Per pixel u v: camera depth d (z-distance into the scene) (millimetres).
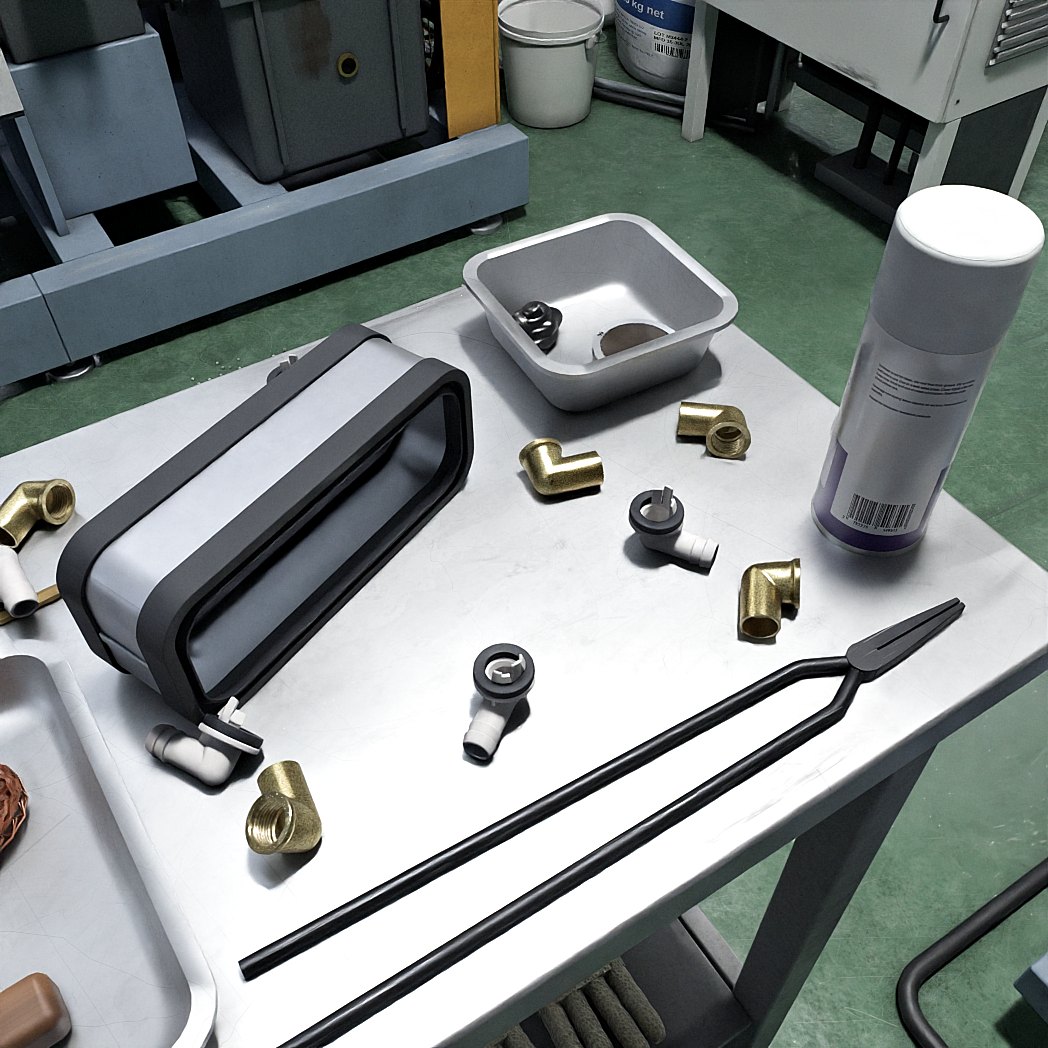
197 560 469
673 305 718
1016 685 558
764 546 595
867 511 566
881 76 2015
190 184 2531
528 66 2564
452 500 623
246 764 506
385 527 600
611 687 533
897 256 471
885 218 2370
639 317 738
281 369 658
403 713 524
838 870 775
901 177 2428
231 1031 424
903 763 532
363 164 2575
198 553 471
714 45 2520
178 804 492
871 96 2510
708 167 2549
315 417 536
